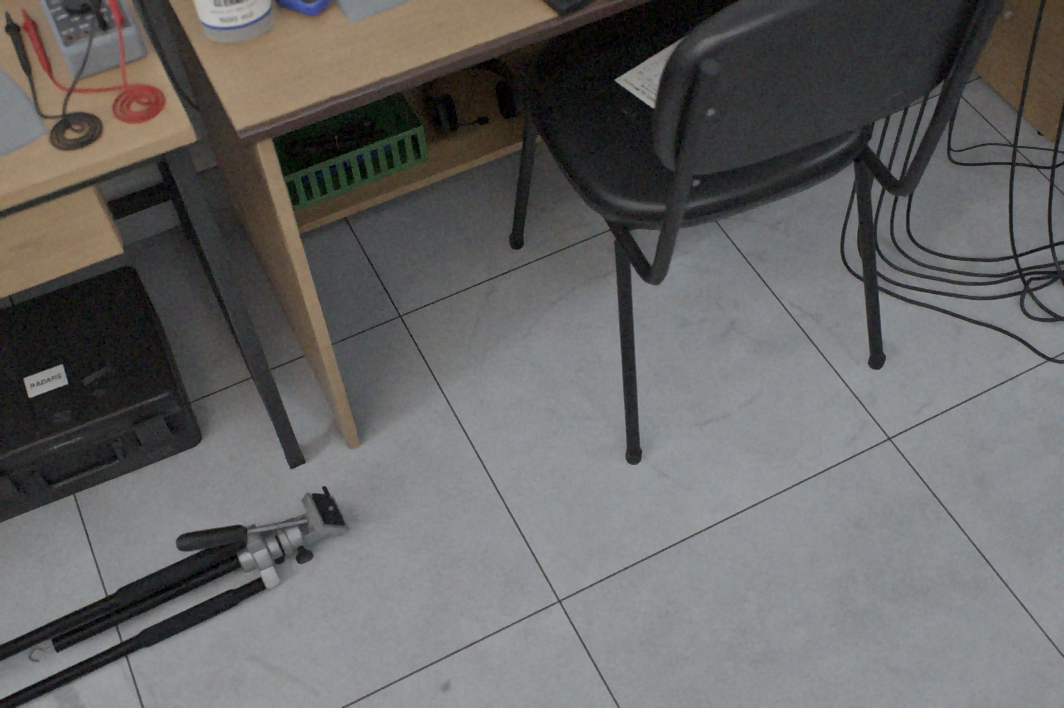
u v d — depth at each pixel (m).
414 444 1.935
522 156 1.951
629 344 1.768
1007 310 2.060
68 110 1.319
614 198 1.629
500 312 2.084
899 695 1.681
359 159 2.051
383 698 1.696
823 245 2.152
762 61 1.295
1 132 1.301
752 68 1.298
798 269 2.122
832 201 2.212
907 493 1.862
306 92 1.326
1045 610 1.747
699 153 1.396
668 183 1.632
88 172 1.279
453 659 1.727
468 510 1.864
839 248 2.148
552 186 2.251
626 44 1.792
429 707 1.687
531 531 1.841
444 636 1.747
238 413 1.977
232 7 1.334
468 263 2.149
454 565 1.811
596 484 1.885
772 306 2.077
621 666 1.715
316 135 2.098
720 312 2.072
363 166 2.053
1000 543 1.810
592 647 1.732
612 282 2.116
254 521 1.862
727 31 1.242
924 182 2.234
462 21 1.388
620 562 1.807
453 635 1.748
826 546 1.814
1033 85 2.255
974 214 2.186
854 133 1.685
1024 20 2.210
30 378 1.832
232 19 1.347
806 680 1.696
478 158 2.065
